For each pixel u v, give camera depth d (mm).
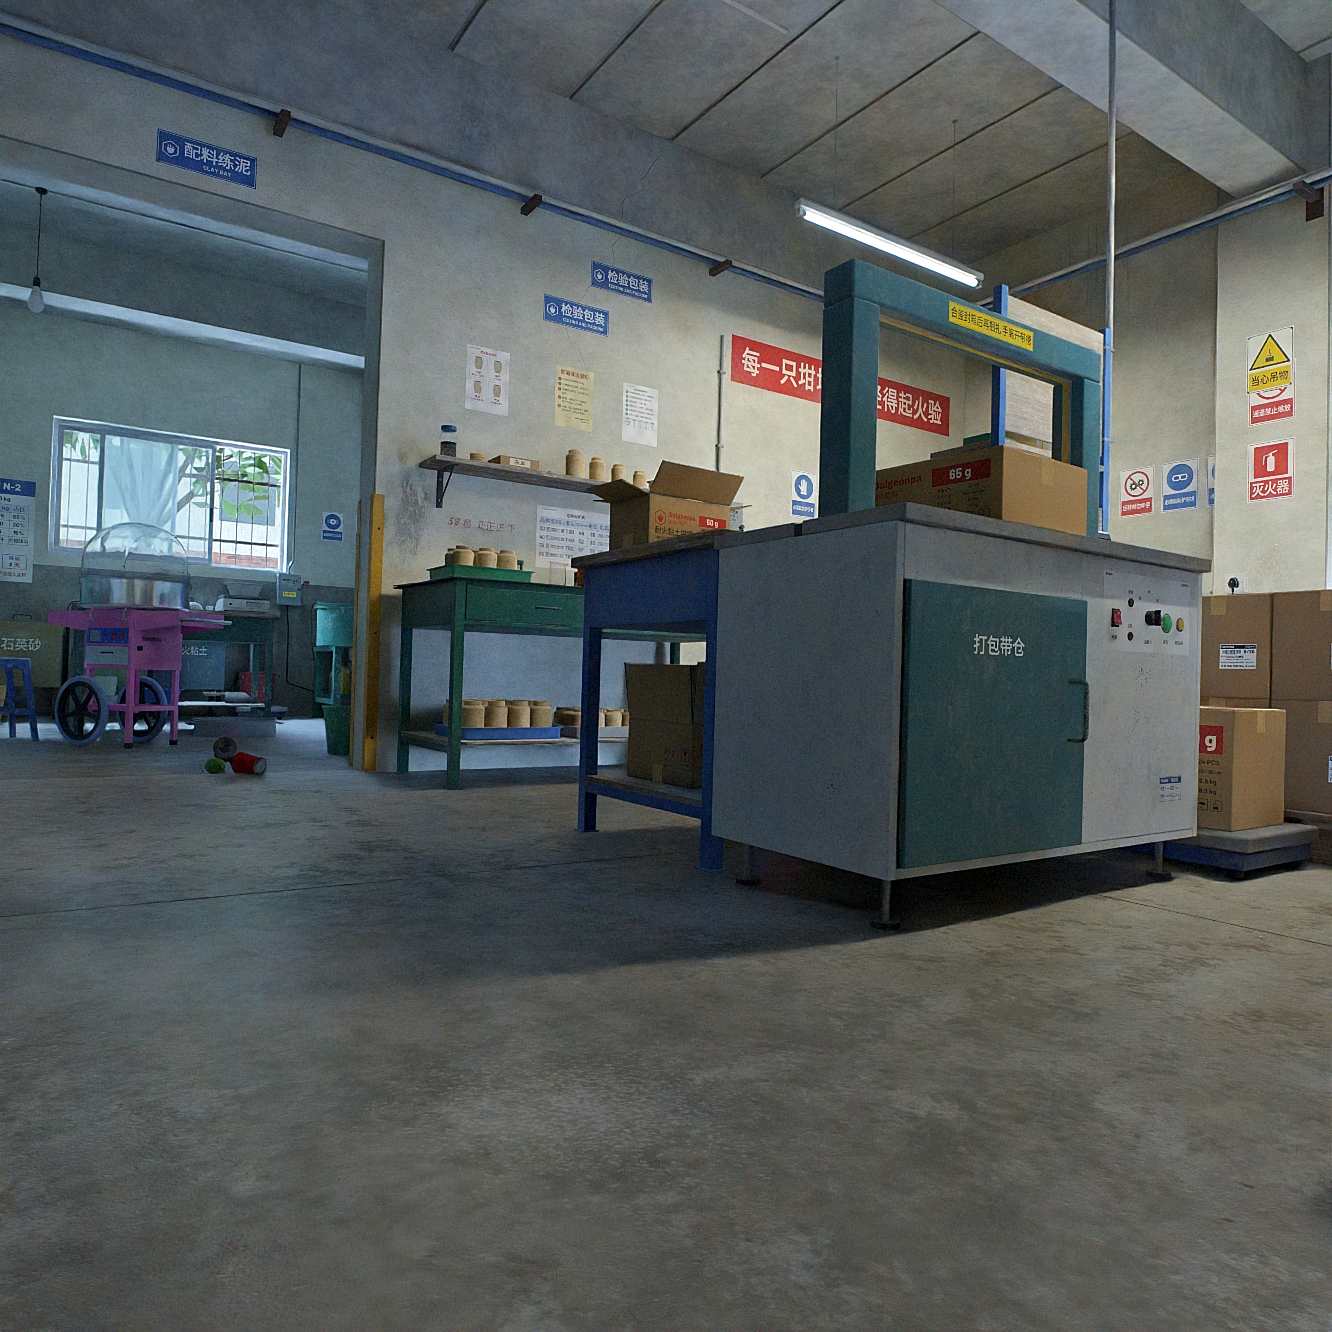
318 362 8365
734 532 2131
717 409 5020
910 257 4396
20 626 6738
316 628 8503
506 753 4349
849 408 1857
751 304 5147
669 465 2433
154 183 3558
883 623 1643
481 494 4271
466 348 4225
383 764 4028
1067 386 2331
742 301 5111
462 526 4221
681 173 4879
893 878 1623
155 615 4696
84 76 3384
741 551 1987
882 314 1951
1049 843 1851
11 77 3259
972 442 2837
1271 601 2579
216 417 8021
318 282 6618
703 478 2515
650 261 4775
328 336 6915
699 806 2173
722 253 5033
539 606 3650
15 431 7214
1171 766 2140
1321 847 2433
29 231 5868
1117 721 2012
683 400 4896
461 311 4210
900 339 5814
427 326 4122
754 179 5154
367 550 4055
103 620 4793
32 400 7274
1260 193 4078
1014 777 1786
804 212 4017
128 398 7646
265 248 6065
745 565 1974
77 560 7455
